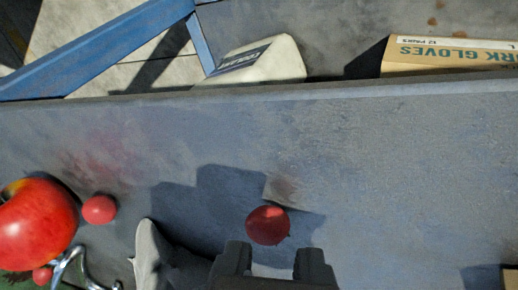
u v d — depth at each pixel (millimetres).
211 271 129
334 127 152
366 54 765
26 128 256
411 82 131
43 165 282
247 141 178
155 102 188
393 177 156
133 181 244
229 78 676
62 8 1367
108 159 239
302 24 779
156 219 265
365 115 143
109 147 229
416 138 140
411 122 137
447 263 176
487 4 627
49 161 274
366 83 140
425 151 142
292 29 795
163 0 764
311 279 127
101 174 255
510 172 134
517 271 156
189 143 196
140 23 707
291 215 200
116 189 260
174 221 257
